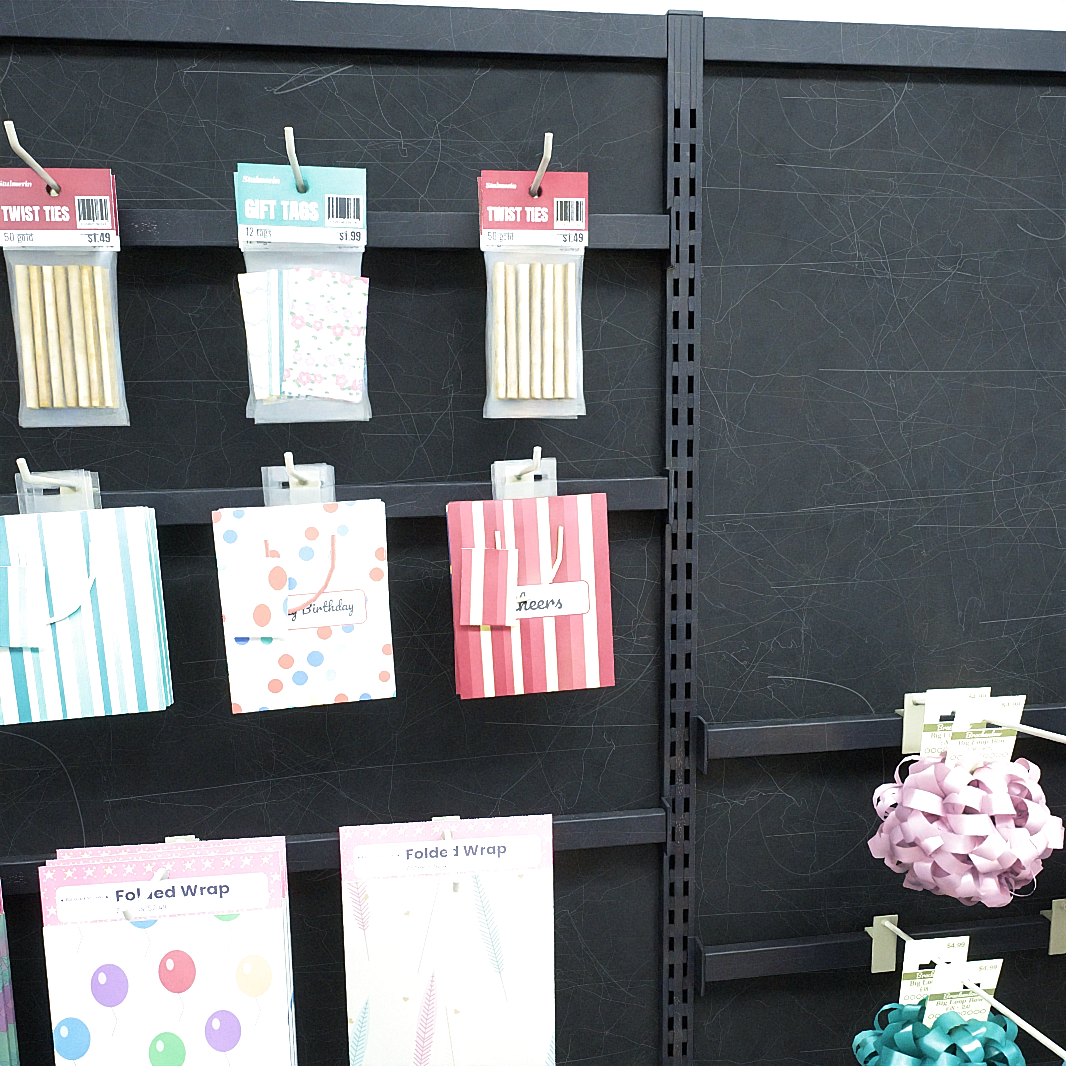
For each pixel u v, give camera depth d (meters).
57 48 0.687
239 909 0.697
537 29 0.718
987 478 0.833
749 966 0.831
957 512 0.833
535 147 0.742
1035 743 0.875
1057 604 0.859
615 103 0.745
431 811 0.805
